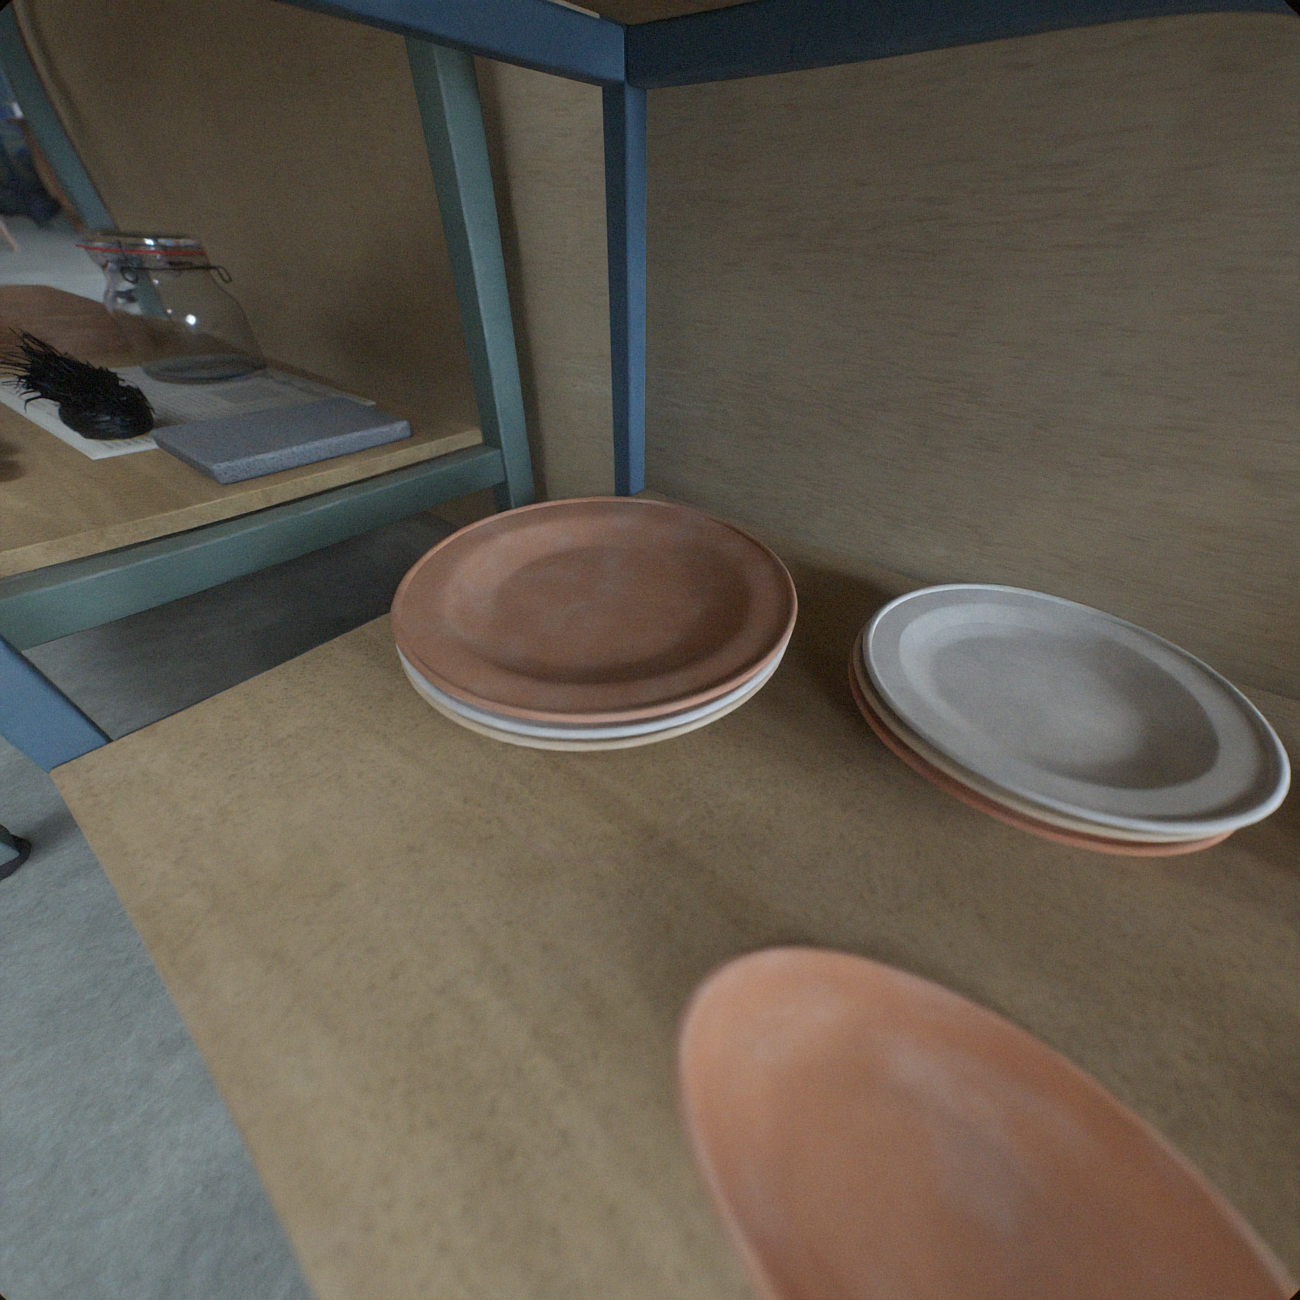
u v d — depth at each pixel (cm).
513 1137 17.7
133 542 45.1
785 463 50.2
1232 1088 19.4
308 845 25.5
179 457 53.8
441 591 34.5
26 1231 30.2
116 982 39.1
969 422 39.6
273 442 54.2
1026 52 30.3
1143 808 23.2
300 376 82.5
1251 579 34.9
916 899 24.0
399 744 30.3
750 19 32.8
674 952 22.1
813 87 36.2
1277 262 28.7
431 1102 18.4
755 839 26.1
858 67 34.5
